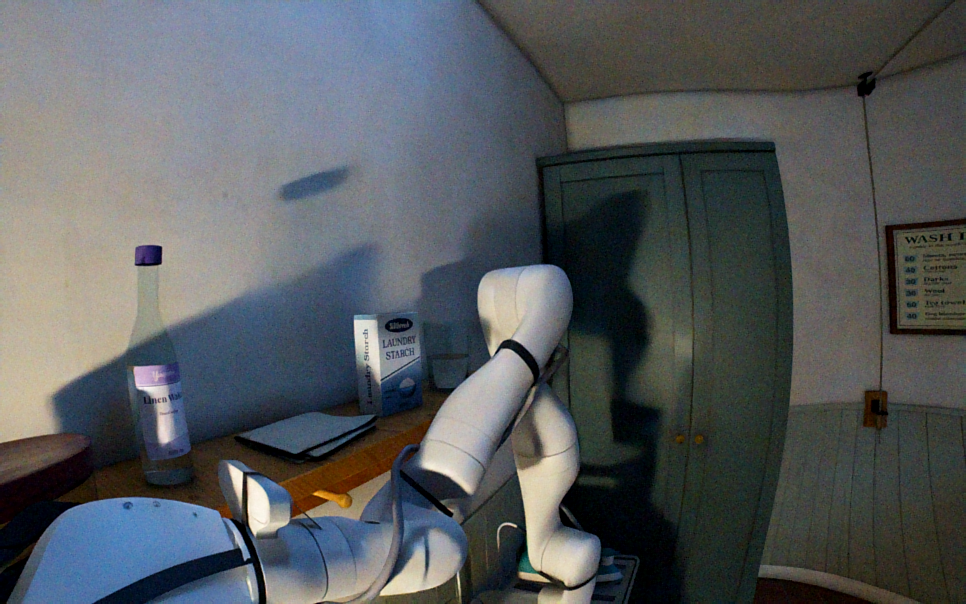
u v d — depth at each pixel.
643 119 2.007
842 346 1.565
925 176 1.377
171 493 0.299
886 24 1.144
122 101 0.351
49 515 0.169
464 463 0.383
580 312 1.650
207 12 0.430
